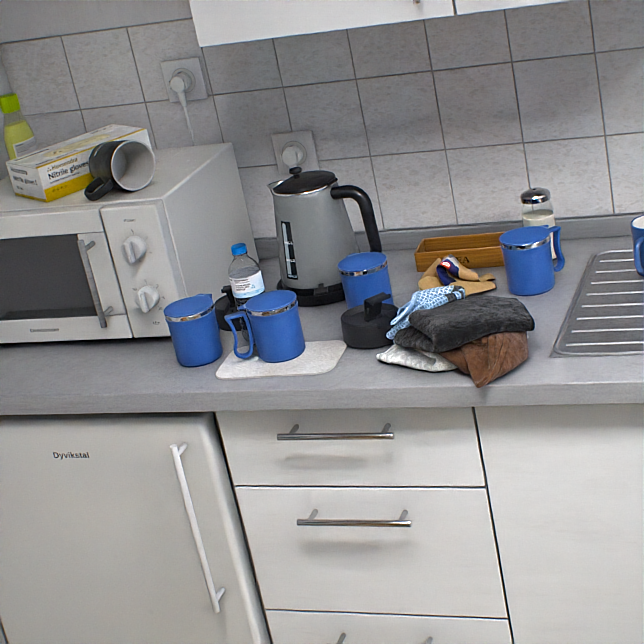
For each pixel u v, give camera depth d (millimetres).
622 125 2506
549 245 2389
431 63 2573
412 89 2605
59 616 2657
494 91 2555
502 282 2490
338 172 2727
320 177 2530
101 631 2638
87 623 2640
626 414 2108
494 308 2174
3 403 2444
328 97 2666
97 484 2484
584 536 2224
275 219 2562
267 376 2297
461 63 2553
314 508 2374
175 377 2370
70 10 2774
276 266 2797
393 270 2650
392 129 2652
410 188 2692
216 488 2402
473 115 2588
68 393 2394
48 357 2569
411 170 2675
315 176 2538
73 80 2829
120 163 2568
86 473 2481
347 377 2238
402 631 2426
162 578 2530
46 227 2495
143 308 2462
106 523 2516
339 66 2632
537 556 2269
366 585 2409
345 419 2276
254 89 2709
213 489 2403
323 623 2476
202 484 2407
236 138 2767
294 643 2519
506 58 2522
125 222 2436
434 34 2546
